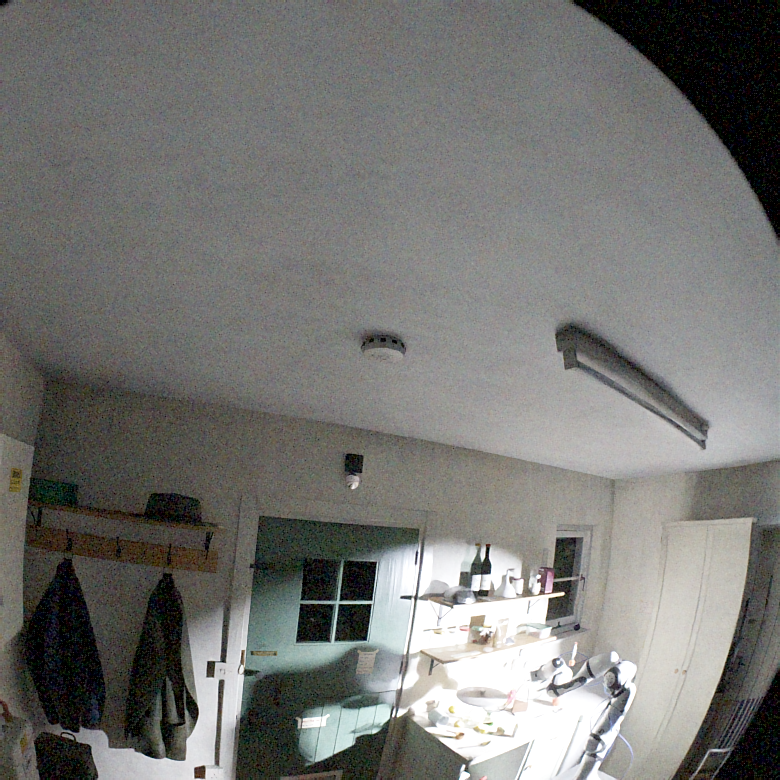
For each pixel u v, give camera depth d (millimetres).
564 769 1562
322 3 184
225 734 1631
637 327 616
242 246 644
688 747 884
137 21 191
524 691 2082
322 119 355
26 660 1350
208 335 1052
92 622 1551
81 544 1563
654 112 144
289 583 1825
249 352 1154
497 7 129
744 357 482
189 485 1745
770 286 211
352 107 330
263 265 701
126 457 1678
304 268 699
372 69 269
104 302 871
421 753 1687
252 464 1833
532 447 1940
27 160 381
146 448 1707
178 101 327
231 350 1150
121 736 1503
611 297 558
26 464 1102
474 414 1502
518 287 630
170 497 1475
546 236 471
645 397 850
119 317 956
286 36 234
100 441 1650
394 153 395
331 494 1925
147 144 397
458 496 2139
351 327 925
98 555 1580
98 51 223
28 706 1376
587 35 95
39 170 409
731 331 437
